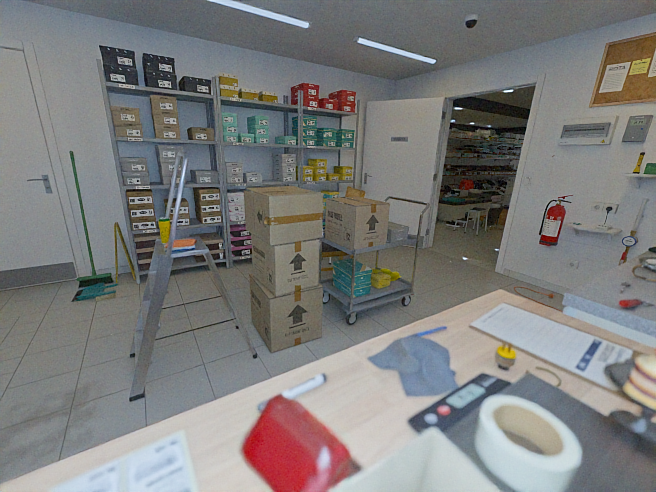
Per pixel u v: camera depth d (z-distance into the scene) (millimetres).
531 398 487
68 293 2737
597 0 2099
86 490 374
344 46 3122
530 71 2985
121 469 402
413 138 4041
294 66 3603
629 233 2536
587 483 361
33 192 2675
